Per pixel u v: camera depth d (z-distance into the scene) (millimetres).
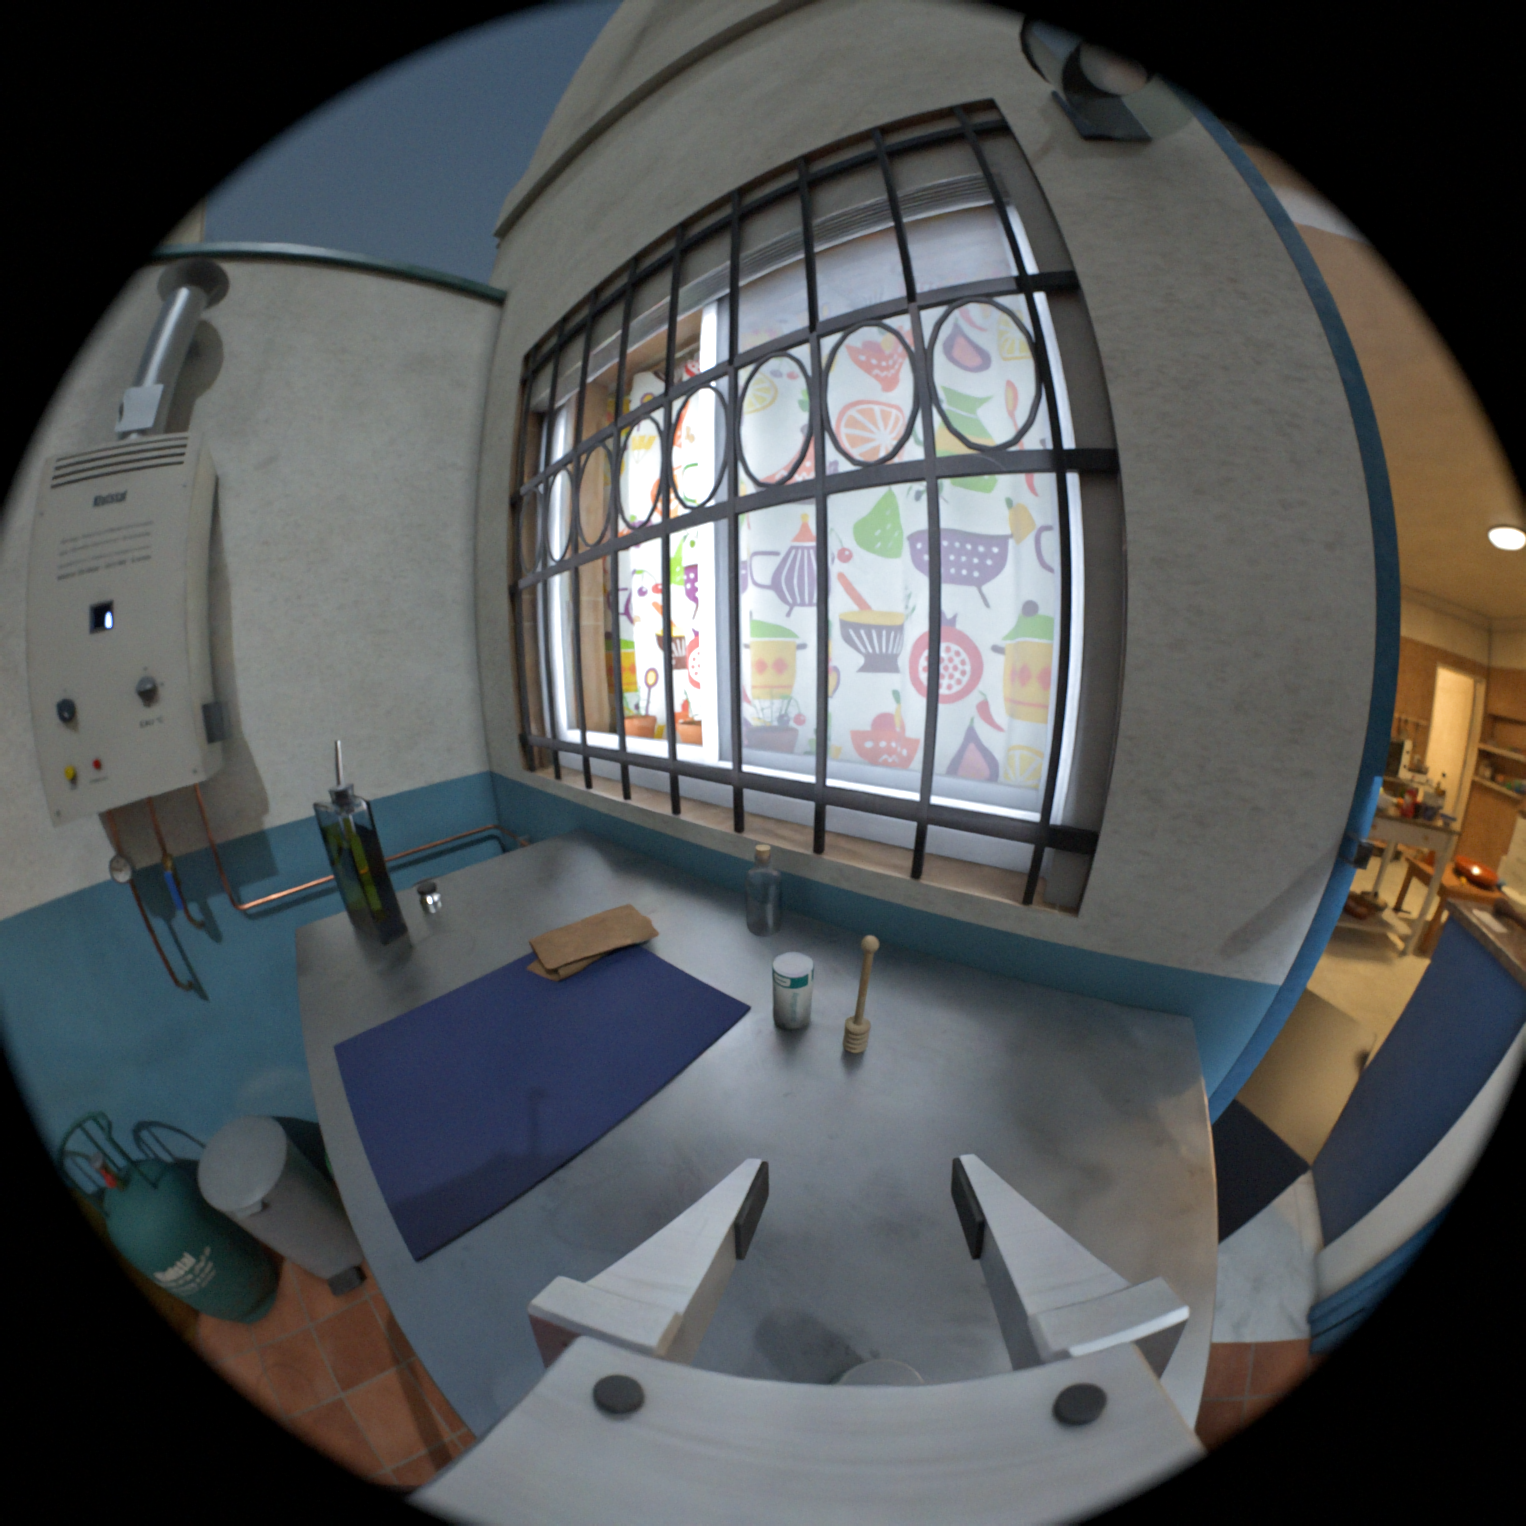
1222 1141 366
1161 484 209
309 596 576
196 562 308
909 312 267
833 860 467
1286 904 203
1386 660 119
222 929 466
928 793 391
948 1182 188
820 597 408
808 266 295
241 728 502
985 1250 56
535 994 352
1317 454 112
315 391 417
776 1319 117
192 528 266
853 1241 160
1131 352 178
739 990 380
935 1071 277
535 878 579
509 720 874
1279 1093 332
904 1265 141
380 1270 92
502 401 696
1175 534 215
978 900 380
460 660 903
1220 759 232
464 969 375
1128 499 229
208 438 267
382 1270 92
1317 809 181
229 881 489
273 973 559
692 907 522
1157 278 128
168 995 326
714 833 563
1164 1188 134
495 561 796
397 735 804
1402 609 1265
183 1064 315
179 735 318
